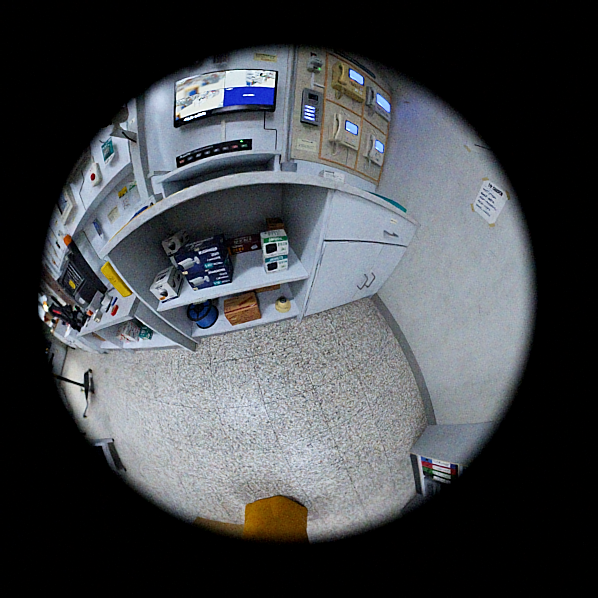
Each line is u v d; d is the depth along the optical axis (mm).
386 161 333
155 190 220
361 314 889
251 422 402
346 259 447
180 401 373
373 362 633
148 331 452
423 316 491
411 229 401
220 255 344
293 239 578
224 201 486
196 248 302
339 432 355
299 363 655
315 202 307
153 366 449
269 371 615
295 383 576
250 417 423
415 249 481
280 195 562
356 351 696
